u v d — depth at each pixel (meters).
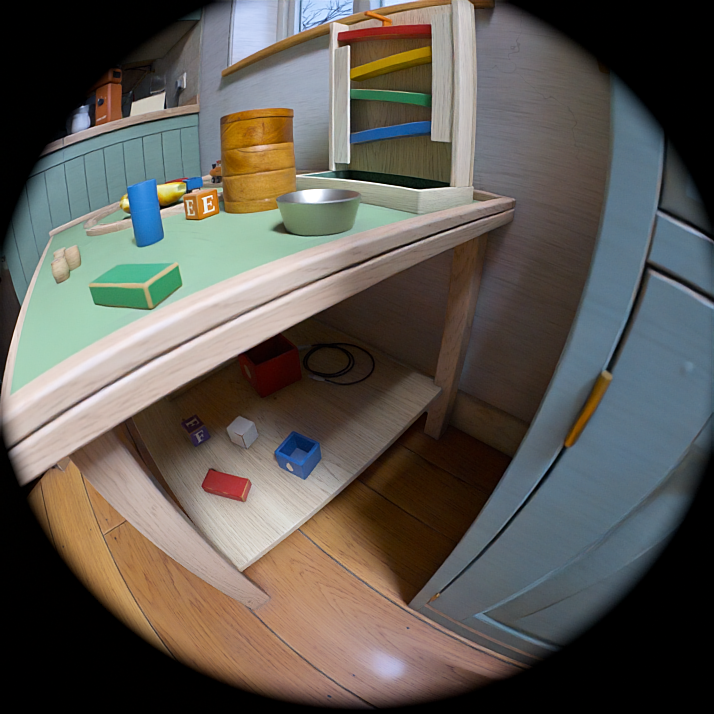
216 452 0.552
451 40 0.301
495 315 0.635
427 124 0.414
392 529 0.595
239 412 0.641
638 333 0.094
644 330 0.092
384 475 0.711
